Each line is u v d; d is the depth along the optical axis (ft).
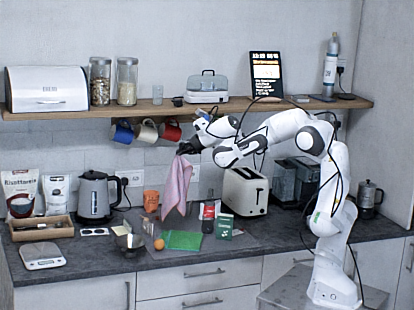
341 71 11.839
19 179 10.002
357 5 11.704
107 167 10.746
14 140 10.037
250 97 11.065
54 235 9.733
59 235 9.761
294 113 8.536
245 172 11.206
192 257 9.463
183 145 9.541
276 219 10.999
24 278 8.569
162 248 9.537
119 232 10.092
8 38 9.598
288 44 11.399
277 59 11.085
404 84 10.802
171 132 10.693
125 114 9.853
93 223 10.255
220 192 11.709
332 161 8.300
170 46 10.586
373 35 11.473
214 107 9.634
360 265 10.777
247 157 11.714
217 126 9.126
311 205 11.344
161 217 10.089
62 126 10.260
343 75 11.990
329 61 11.504
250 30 11.045
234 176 11.029
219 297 9.874
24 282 8.548
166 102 10.491
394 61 11.000
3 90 9.785
